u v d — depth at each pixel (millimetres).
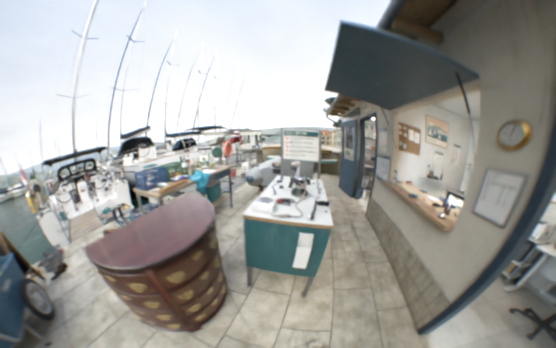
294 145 2058
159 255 553
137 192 1602
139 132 6626
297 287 1219
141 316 548
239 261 1666
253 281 1357
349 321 660
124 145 6611
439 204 624
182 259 629
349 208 2804
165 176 1853
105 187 3888
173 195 3827
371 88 955
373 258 1302
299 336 673
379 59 462
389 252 1197
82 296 527
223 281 1094
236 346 629
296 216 949
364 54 504
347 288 1031
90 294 611
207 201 1189
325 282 1202
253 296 1162
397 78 528
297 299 1070
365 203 2948
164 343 528
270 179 3200
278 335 718
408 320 349
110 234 612
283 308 992
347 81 1069
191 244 669
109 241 548
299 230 918
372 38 319
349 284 1071
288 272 1050
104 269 393
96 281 809
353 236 1869
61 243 1418
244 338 707
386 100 1017
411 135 1267
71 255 924
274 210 1074
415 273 572
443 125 782
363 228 2008
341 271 1289
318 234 875
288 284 1277
